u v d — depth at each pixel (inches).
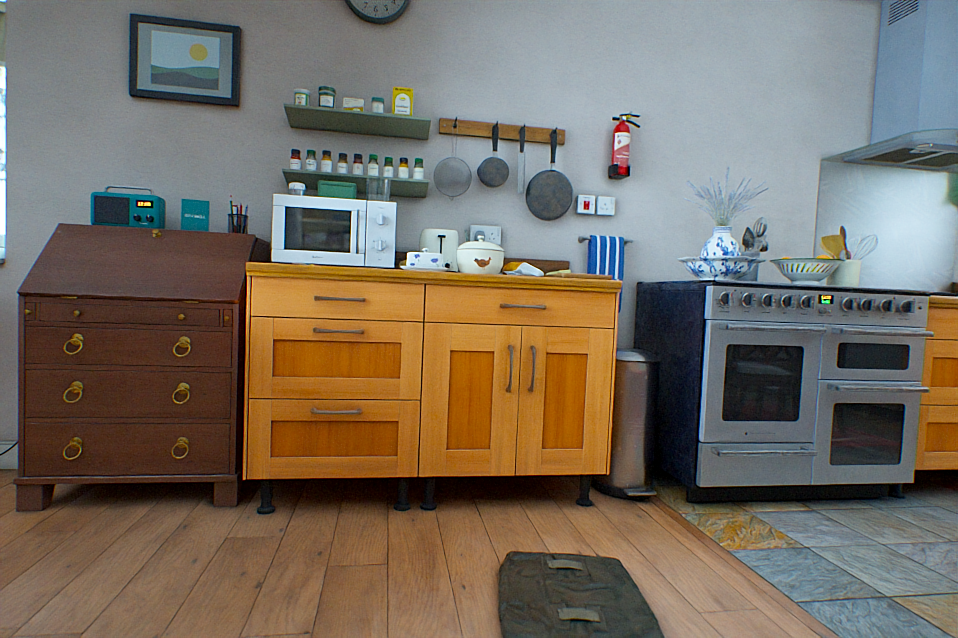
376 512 78.28
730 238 90.83
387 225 81.25
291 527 72.20
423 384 76.37
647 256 106.51
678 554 69.18
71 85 88.25
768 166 109.81
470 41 98.54
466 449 78.24
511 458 79.11
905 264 116.27
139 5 89.26
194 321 75.82
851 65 111.70
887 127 109.65
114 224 84.67
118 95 89.47
